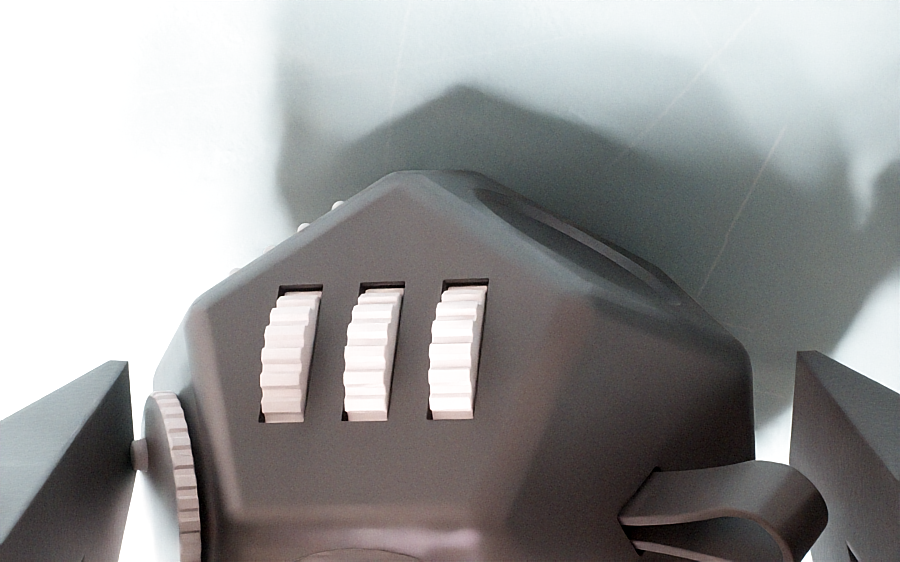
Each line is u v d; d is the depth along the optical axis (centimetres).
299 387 17.9
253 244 22.1
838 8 19.7
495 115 20.9
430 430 17.6
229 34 20.9
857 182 20.6
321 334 18.2
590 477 17.8
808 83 20.1
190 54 21.1
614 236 21.3
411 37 20.6
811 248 21.0
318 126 21.3
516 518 17.3
